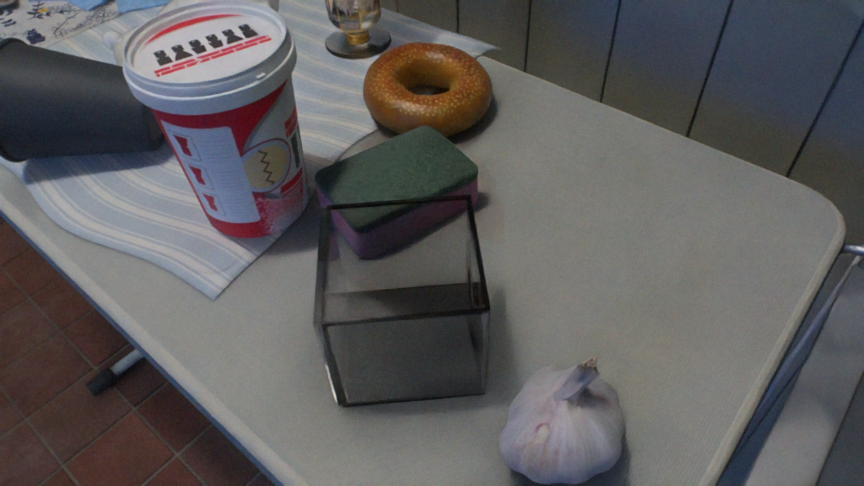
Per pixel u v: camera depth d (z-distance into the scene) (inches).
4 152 17.45
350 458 12.35
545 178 17.92
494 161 18.50
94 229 16.87
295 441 12.63
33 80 16.81
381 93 18.73
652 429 12.61
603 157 18.50
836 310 15.36
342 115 20.20
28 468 48.39
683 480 11.89
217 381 13.62
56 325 57.88
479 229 16.59
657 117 24.41
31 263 63.15
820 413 13.51
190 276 15.64
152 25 14.48
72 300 59.72
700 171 17.96
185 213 17.25
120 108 17.40
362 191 15.84
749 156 22.82
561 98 20.63
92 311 58.77
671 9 21.57
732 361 13.64
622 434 11.41
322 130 19.67
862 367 14.26
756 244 15.98
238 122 13.67
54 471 48.23
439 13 28.83
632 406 12.97
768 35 19.99
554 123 19.70
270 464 12.40
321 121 20.02
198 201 17.57
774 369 13.61
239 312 14.90
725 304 14.70
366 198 15.65
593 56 24.73
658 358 13.74
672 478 11.92
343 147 19.04
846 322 15.11
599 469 11.07
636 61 23.60
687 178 17.77
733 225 16.46
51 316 58.46
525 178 17.95
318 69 22.17
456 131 18.82
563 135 19.27
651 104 24.25
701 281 15.19
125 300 15.24
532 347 14.02
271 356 14.03
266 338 14.37
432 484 11.96
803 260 15.57
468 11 27.62
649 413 12.85
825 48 19.12
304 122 20.02
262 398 13.31
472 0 27.11
